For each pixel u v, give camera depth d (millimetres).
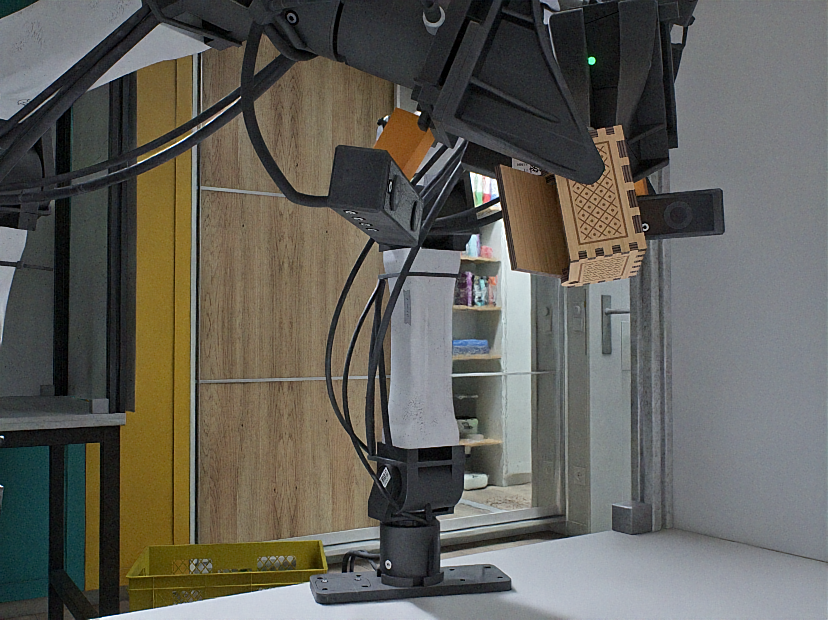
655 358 1140
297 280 3575
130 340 2167
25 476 2946
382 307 3787
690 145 1139
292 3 425
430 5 405
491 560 987
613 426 2789
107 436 2107
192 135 517
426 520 859
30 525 2950
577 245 410
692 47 1138
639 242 406
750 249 1060
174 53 543
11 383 2759
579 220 412
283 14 454
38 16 550
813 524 985
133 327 2155
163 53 541
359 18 441
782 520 1018
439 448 866
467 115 421
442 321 845
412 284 833
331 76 3684
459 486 851
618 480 2794
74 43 533
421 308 835
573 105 415
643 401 1161
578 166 415
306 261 3599
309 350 3595
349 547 3595
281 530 3506
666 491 1146
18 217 618
